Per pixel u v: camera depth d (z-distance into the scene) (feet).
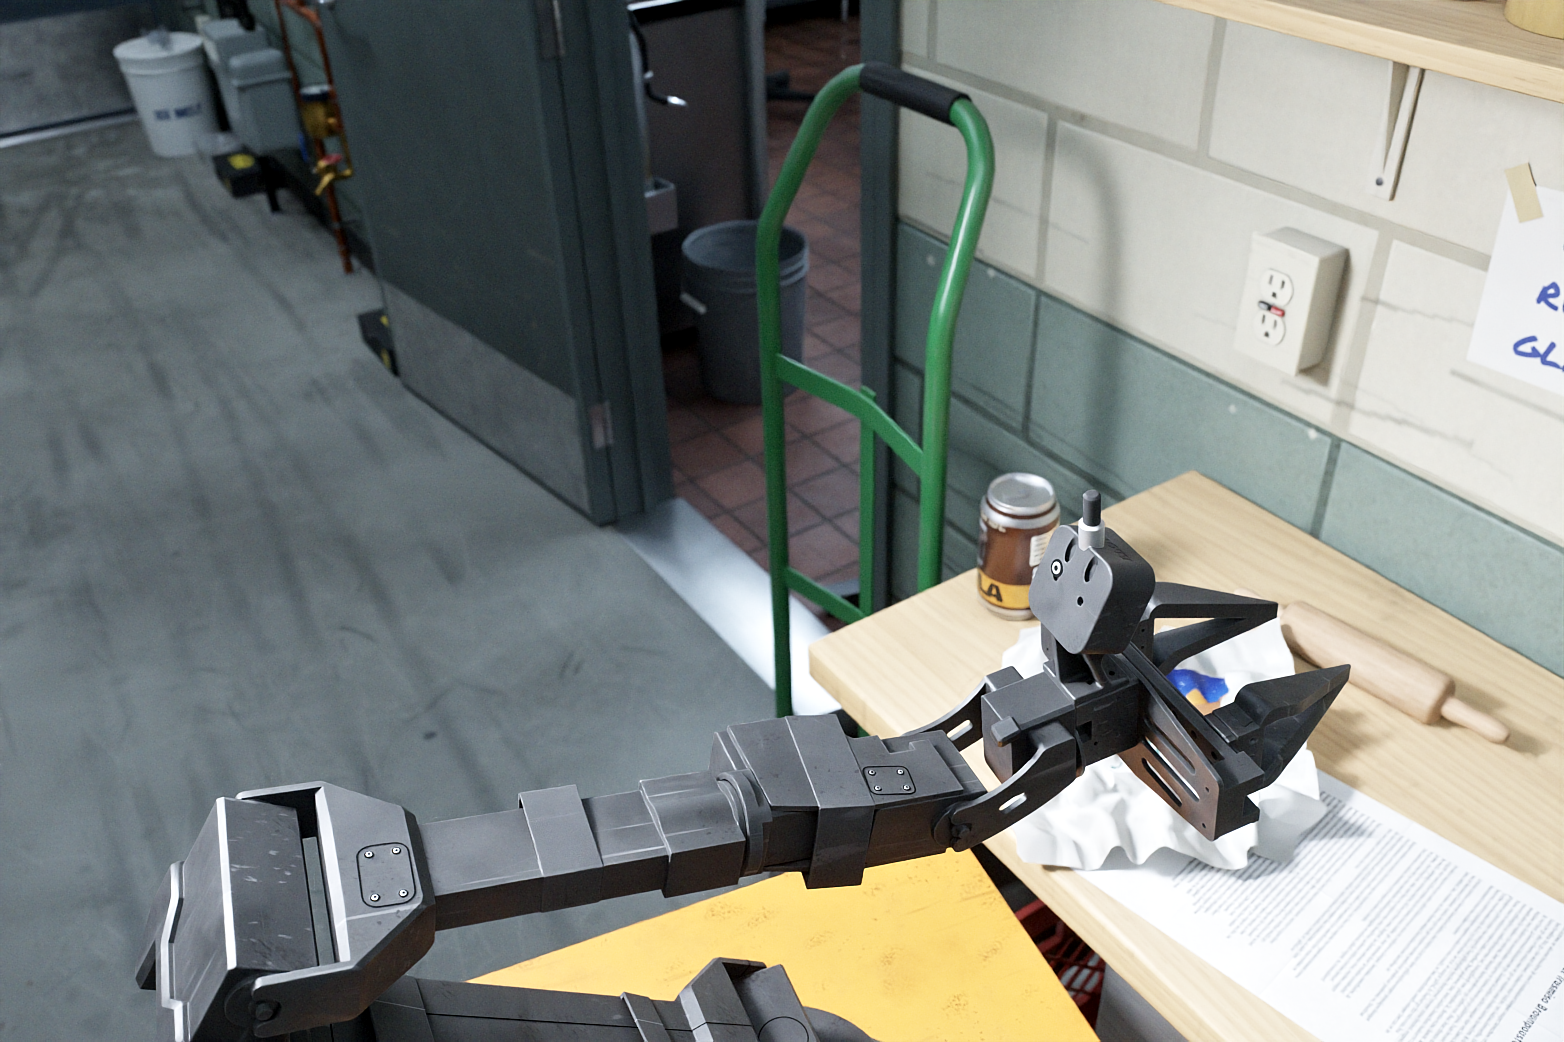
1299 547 4.092
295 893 1.674
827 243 13.552
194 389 11.453
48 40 17.098
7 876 7.042
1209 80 3.959
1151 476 4.740
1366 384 3.849
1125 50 4.188
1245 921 2.956
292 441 10.668
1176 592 2.254
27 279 13.528
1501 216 3.339
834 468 10.048
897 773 1.990
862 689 3.632
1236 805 1.957
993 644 3.768
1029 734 2.004
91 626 8.782
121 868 7.059
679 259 11.249
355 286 13.097
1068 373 4.934
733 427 10.600
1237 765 1.958
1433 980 2.815
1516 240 3.322
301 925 1.635
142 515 9.857
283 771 7.611
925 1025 2.799
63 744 7.861
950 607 3.912
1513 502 3.580
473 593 8.928
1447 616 3.797
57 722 8.021
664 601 8.782
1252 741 2.020
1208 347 4.312
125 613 8.884
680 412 10.827
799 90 16.771
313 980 1.557
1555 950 2.865
